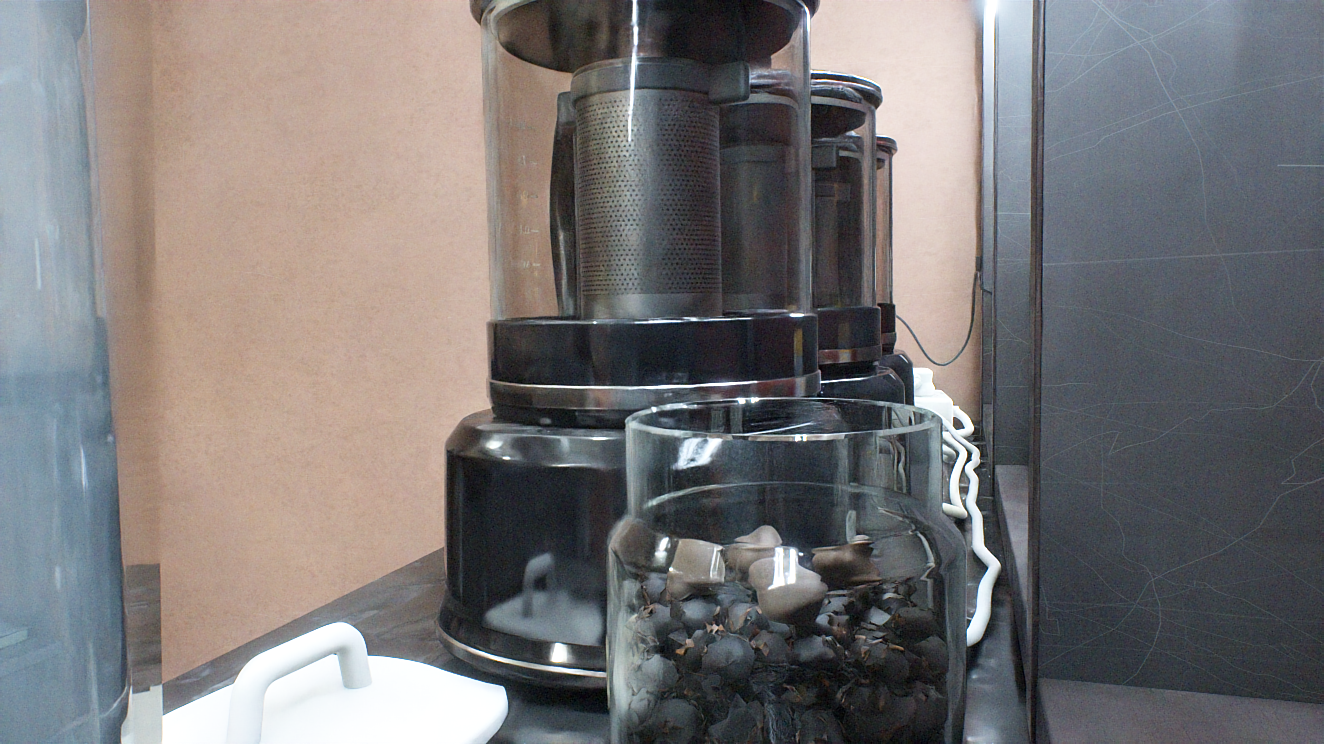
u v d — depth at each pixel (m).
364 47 1.238
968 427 0.927
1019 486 0.566
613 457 0.318
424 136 1.221
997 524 0.569
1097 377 0.274
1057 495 0.280
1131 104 0.266
